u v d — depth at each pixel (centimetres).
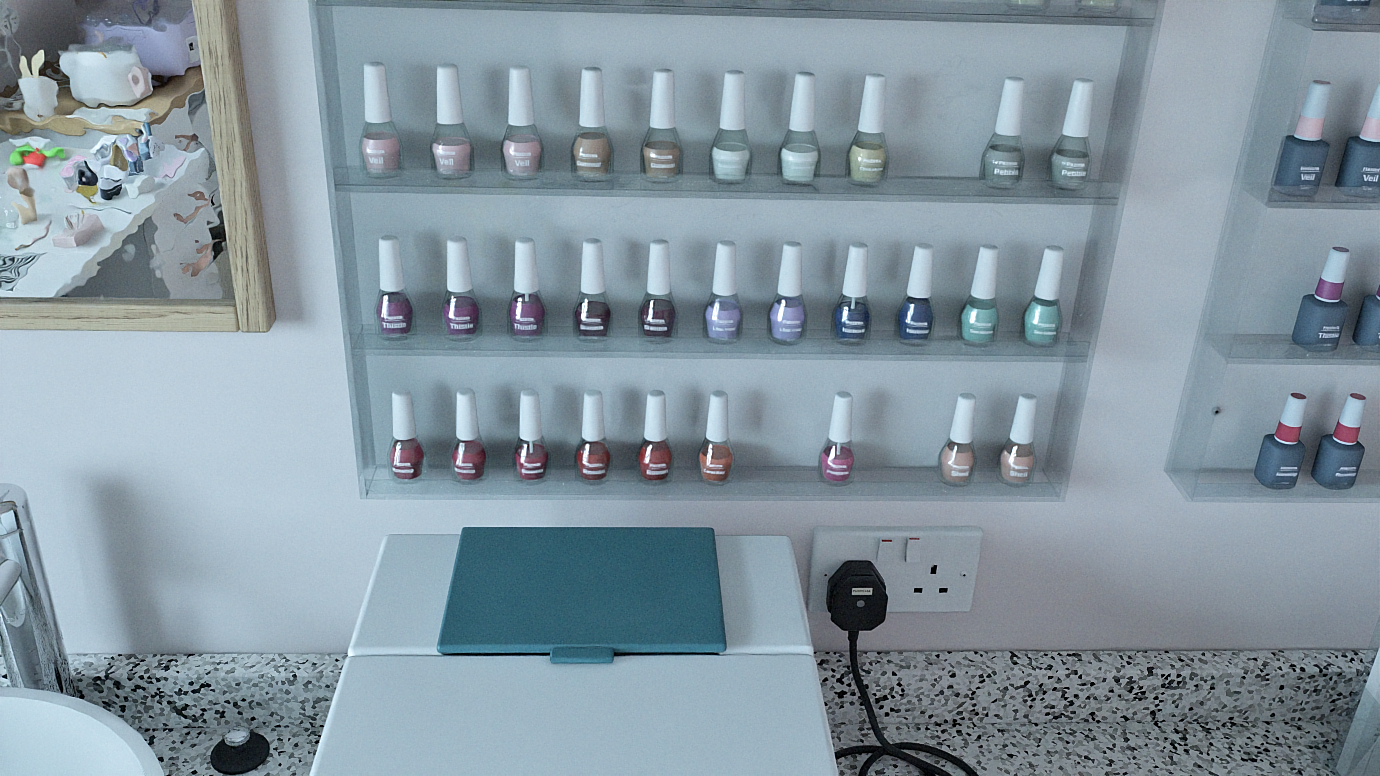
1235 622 112.8
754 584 86.2
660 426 97.0
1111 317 98.1
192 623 107.6
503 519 104.2
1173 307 98.0
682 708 74.9
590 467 97.8
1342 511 107.7
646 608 82.2
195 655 108.5
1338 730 113.6
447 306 91.6
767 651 80.2
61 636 100.6
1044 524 106.9
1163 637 113.2
